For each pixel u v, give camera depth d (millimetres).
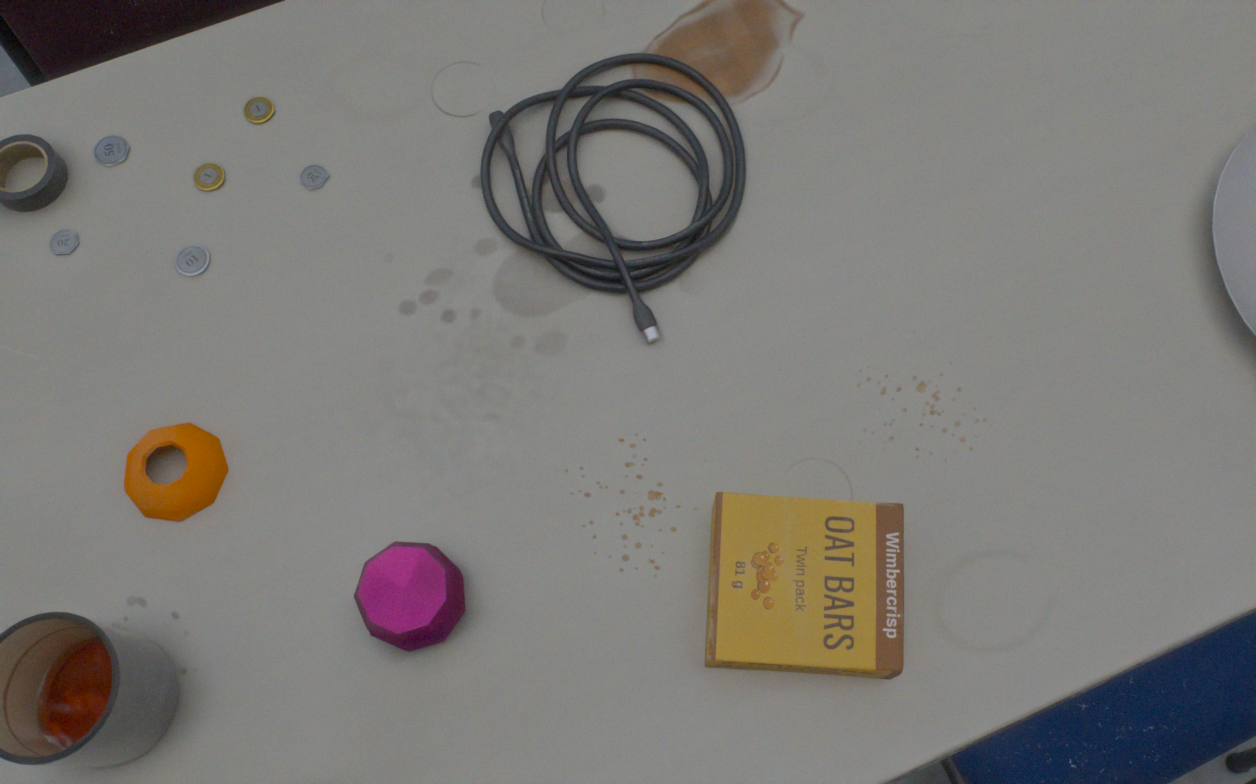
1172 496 791
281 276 843
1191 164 878
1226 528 784
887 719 741
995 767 985
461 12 921
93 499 787
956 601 766
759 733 738
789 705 744
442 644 755
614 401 812
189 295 838
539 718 740
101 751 670
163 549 775
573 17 920
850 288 842
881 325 832
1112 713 997
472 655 753
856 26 918
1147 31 918
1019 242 855
